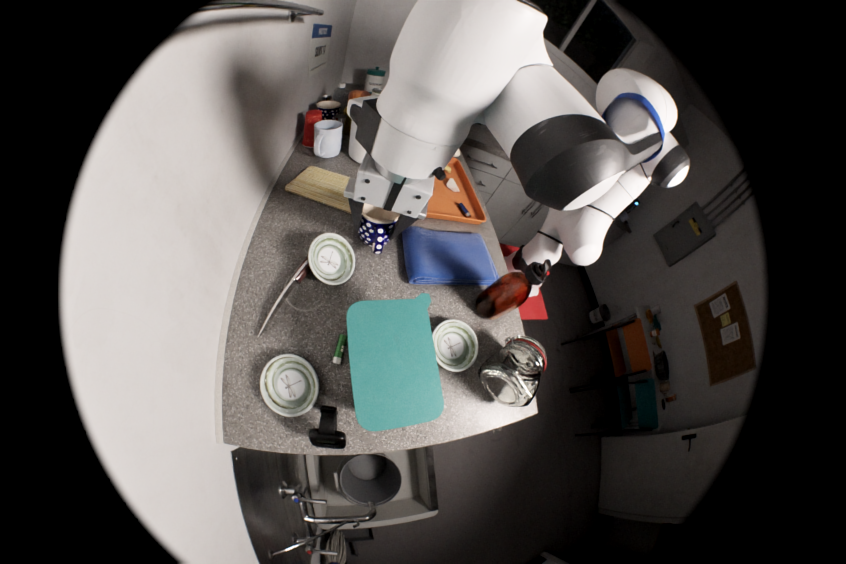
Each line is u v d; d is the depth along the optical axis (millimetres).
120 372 60
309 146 520
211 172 193
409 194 224
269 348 295
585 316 1969
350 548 634
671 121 88
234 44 92
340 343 322
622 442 1112
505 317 454
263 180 382
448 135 136
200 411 179
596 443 1335
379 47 713
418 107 114
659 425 744
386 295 396
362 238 397
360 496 670
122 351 68
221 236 261
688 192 749
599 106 151
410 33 66
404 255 434
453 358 372
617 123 132
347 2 326
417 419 238
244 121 227
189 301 189
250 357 278
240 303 305
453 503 919
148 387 95
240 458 244
